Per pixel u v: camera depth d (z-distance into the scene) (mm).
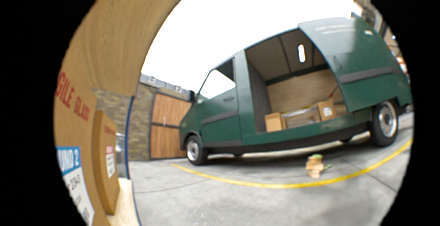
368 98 391
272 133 1159
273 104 3057
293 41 1591
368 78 365
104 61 151
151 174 1039
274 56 2124
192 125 2171
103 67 171
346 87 585
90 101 55
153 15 128
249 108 1401
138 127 1939
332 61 676
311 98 2369
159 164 1807
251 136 1315
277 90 3010
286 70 2632
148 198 451
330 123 769
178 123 2977
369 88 371
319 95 2221
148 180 801
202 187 874
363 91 436
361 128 611
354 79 502
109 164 159
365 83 406
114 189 140
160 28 177
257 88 2238
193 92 2149
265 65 2471
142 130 2027
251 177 1136
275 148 1349
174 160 2629
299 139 1172
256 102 1989
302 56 1928
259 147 1495
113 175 173
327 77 2047
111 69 217
